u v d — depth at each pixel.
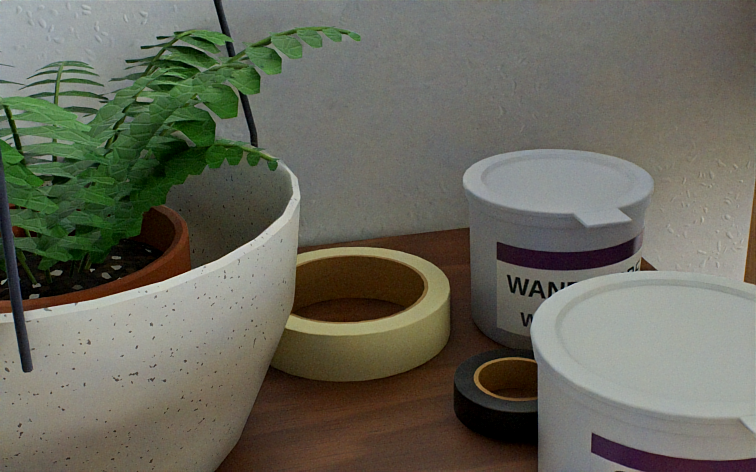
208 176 0.480
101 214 0.377
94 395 0.333
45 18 0.591
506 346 0.527
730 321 0.404
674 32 0.683
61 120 0.318
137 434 0.351
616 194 0.506
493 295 0.520
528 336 0.515
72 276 0.403
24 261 0.387
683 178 0.725
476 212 0.516
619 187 0.514
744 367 0.372
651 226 0.733
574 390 0.366
